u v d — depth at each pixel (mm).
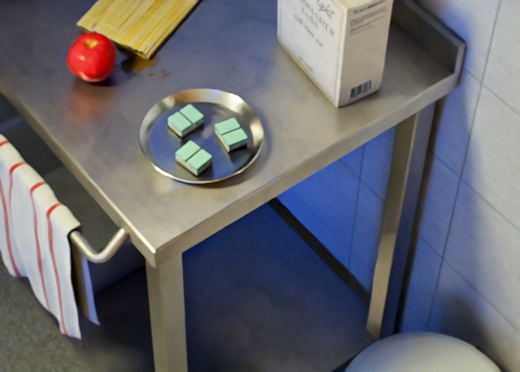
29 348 2438
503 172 1749
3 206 1776
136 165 1596
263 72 1699
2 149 1667
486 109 1710
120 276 2260
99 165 1595
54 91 1672
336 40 1578
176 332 1716
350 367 1925
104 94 1670
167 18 1743
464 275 1970
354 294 2261
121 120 1642
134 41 1713
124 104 1660
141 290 2260
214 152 1607
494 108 1694
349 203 2168
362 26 1561
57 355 2429
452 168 1850
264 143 1622
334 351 2188
